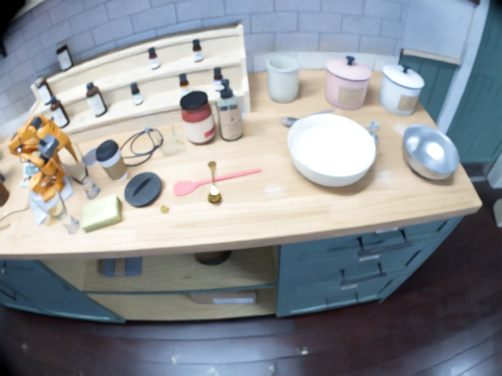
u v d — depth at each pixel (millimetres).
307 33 821
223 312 1236
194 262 964
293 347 1237
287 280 841
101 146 598
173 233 580
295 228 579
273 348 1238
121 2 624
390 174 654
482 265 1382
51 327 1232
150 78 726
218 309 1245
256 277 929
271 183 647
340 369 1154
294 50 874
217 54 764
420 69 932
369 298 1205
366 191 627
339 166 663
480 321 1177
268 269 944
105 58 704
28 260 620
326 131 689
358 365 1156
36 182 581
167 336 1271
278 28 800
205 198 629
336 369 1156
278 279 846
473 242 1484
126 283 915
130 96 765
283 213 601
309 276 856
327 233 587
